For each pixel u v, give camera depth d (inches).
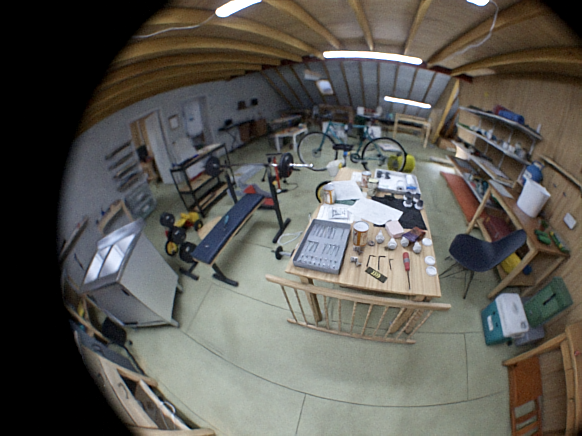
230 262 62.44
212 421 19.90
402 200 47.45
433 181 128.94
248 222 80.87
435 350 44.27
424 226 40.65
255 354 39.69
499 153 82.91
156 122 70.21
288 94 235.36
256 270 61.44
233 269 60.26
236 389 30.36
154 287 30.63
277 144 156.34
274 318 49.18
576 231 30.99
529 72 36.77
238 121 164.27
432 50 69.72
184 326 38.99
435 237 81.55
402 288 28.46
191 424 15.56
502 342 41.19
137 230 27.19
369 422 29.06
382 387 36.69
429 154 186.29
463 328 49.00
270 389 33.06
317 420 28.63
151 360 23.92
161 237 66.55
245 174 119.85
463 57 63.76
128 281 19.74
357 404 32.95
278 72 169.47
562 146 33.82
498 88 69.20
